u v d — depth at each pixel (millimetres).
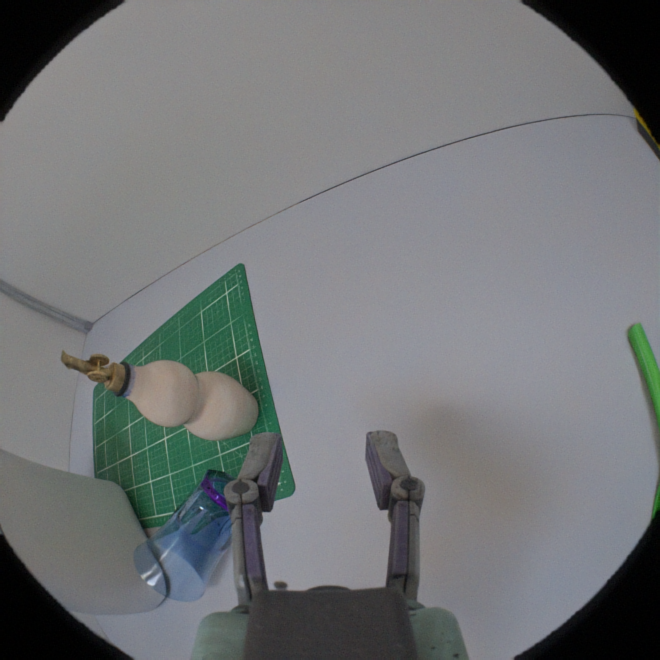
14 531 140
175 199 386
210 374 287
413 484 99
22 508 186
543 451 186
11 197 290
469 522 194
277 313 361
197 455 344
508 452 200
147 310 528
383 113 295
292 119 300
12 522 149
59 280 506
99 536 263
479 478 204
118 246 453
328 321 322
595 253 207
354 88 268
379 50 225
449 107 281
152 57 201
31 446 465
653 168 168
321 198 397
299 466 280
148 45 185
